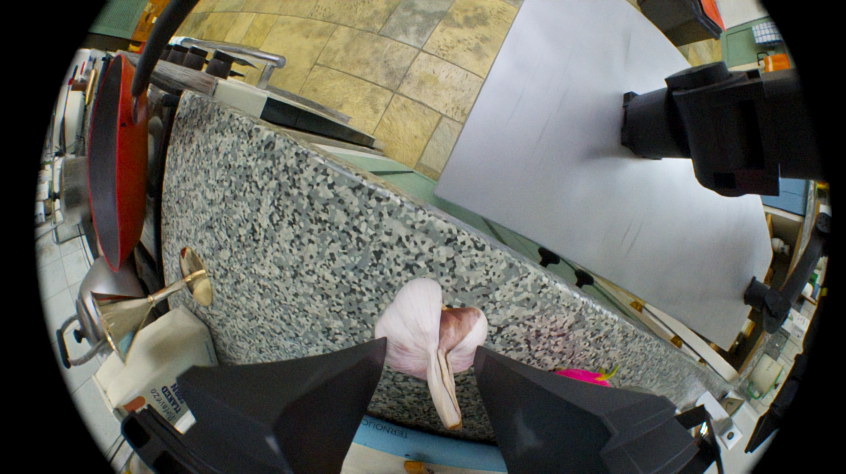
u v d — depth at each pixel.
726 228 0.169
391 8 0.798
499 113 0.167
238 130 0.113
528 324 0.134
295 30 0.823
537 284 0.128
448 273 0.128
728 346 0.231
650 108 0.117
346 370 0.054
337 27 0.827
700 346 0.530
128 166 0.083
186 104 0.106
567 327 0.134
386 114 0.938
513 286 0.128
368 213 0.122
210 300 0.146
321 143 0.430
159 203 0.139
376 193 0.119
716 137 0.058
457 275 0.128
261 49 0.846
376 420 0.147
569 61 0.150
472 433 0.169
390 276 0.130
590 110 0.160
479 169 0.179
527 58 0.153
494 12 0.783
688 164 0.159
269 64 0.247
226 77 0.180
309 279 0.134
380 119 0.946
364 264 0.129
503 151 0.174
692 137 0.078
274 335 0.150
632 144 0.154
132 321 0.062
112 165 0.114
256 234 0.129
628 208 0.178
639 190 0.173
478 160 0.177
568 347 0.139
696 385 0.166
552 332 0.136
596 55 0.145
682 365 0.149
